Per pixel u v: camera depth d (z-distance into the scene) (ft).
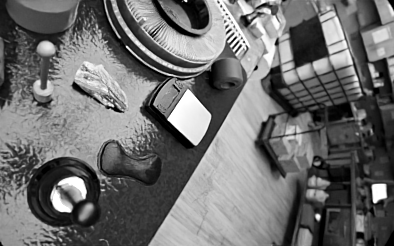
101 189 0.731
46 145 0.630
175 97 1.007
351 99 8.211
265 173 7.447
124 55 0.921
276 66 8.379
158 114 0.930
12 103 0.577
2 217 0.495
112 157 0.772
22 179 0.558
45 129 0.637
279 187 8.068
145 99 0.957
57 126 0.667
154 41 0.859
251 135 7.251
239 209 5.960
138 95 0.934
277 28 2.725
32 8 0.546
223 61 1.211
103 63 0.840
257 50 2.209
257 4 2.370
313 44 7.151
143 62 0.957
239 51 1.913
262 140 6.762
